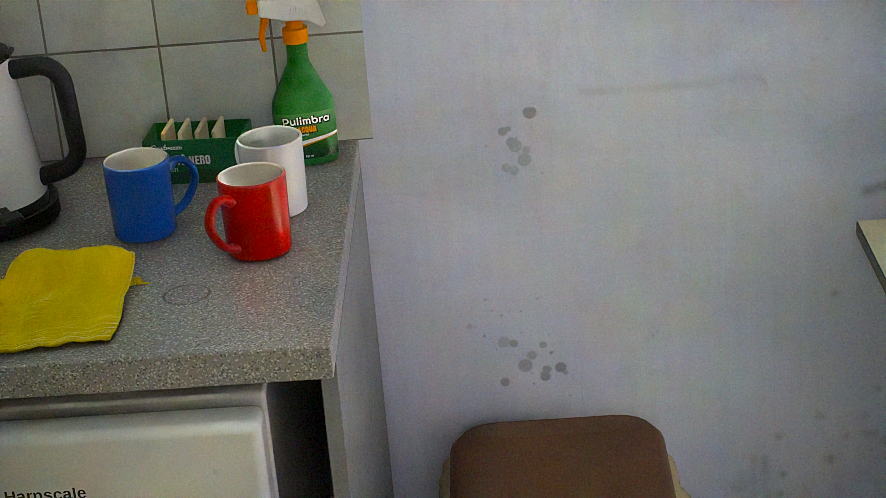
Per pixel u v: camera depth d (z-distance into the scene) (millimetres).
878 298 2623
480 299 2630
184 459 1996
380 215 2581
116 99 2512
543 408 2698
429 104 2516
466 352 2663
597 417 2639
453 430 2713
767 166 2546
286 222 2184
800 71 2492
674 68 2492
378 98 2513
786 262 2603
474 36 2477
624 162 2546
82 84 2504
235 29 2471
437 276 2616
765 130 2526
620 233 2588
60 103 2298
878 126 2522
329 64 2489
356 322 2312
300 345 1973
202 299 2098
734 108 2514
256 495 2013
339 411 2045
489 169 2552
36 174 2328
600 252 2599
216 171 2419
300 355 1973
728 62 2488
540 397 2691
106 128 2528
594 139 2533
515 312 2637
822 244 2591
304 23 2467
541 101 2513
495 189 2564
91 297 2084
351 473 2112
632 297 2626
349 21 2465
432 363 2671
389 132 2532
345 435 2071
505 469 2514
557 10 2462
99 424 2004
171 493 2013
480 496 2464
